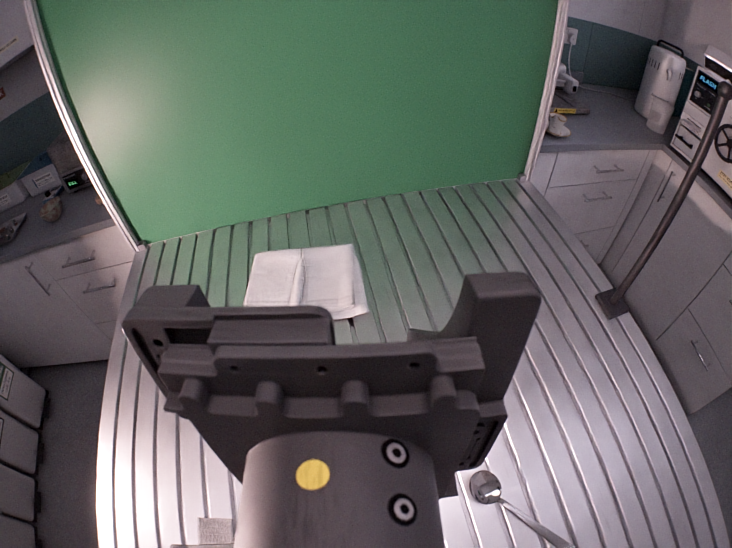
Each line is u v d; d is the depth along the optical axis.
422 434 0.082
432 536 0.065
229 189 0.731
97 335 1.267
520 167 0.862
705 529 0.266
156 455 0.455
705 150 0.317
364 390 0.075
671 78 1.052
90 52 0.419
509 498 0.398
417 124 0.717
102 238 0.930
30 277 0.935
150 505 0.387
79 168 0.935
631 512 0.340
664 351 1.283
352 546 0.056
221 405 0.077
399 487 0.071
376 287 0.663
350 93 0.635
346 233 0.764
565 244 0.730
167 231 0.766
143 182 0.654
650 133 1.161
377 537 0.058
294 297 0.638
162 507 0.388
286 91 0.603
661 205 1.217
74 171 0.935
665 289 1.263
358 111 0.668
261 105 0.611
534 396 0.500
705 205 0.960
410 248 0.727
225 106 0.592
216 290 0.672
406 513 0.065
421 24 0.552
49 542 0.782
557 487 0.399
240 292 0.667
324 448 0.075
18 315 1.047
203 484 0.426
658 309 1.319
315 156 0.724
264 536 0.059
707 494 0.309
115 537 0.339
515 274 0.094
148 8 0.407
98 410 1.323
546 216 0.785
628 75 1.491
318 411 0.077
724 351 0.904
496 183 0.872
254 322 0.082
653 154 1.162
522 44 0.604
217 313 0.082
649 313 1.385
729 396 1.134
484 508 0.393
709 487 0.316
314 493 0.066
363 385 0.076
